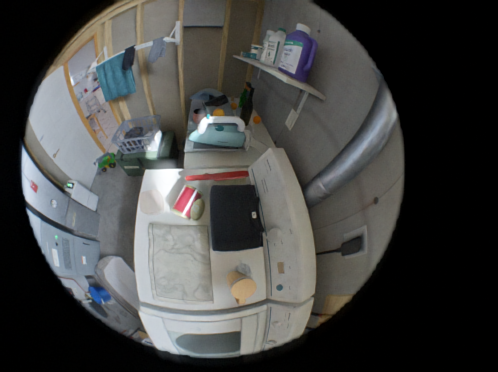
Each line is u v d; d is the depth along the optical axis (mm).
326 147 345
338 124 261
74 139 882
